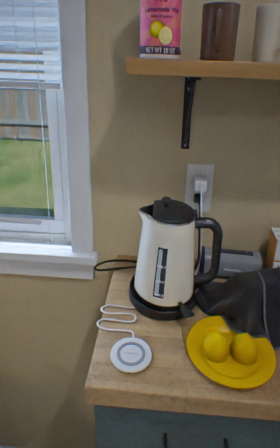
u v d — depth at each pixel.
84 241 1.050
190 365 0.687
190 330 0.751
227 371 0.670
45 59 0.898
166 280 0.773
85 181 0.984
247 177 0.963
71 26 0.848
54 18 0.904
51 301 1.153
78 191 0.996
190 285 0.813
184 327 0.785
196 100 0.902
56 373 1.262
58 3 0.832
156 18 0.694
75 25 0.846
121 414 0.687
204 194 0.983
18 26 0.871
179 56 0.742
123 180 0.991
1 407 1.342
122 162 0.973
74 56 0.871
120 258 1.051
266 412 0.623
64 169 1.046
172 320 0.805
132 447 0.717
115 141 0.953
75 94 0.903
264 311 0.774
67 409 1.322
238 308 0.763
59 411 1.328
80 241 1.051
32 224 1.102
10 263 1.095
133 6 0.837
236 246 1.038
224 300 0.821
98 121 0.938
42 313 1.173
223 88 0.887
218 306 0.806
